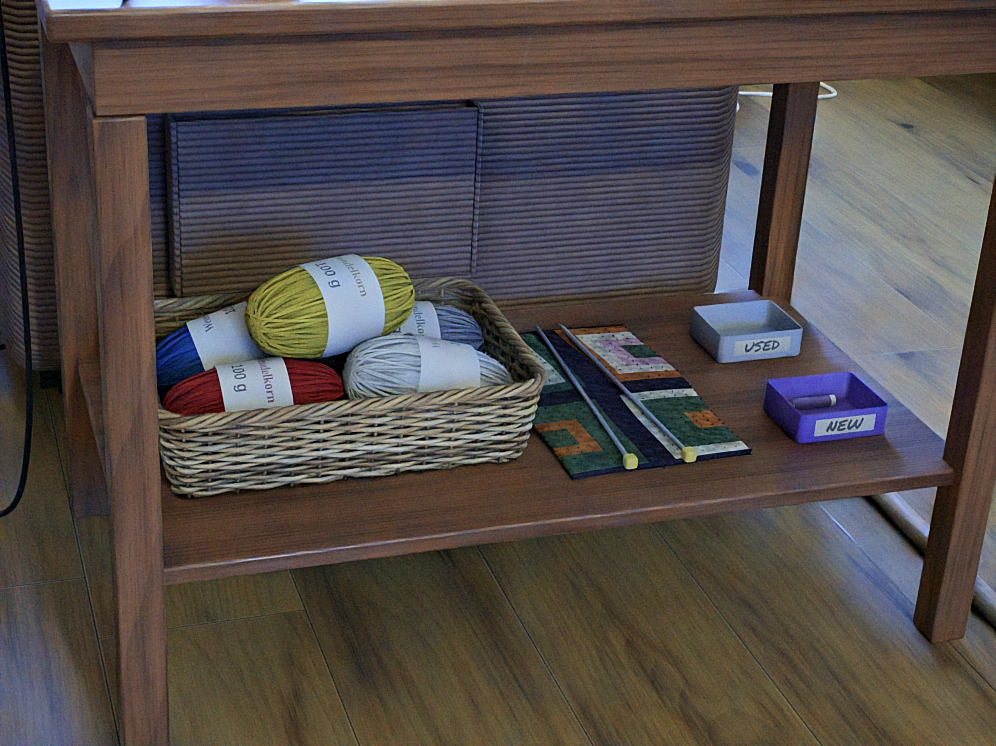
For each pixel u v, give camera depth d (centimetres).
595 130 185.3
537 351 171.8
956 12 133.8
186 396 144.2
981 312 148.9
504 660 156.0
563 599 165.3
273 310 145.9
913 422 163.1
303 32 115.5
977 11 134.3
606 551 173.4
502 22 119.4
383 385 147.4
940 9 129.8
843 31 131.4
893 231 257.4
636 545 174.7
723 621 163.3
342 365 156.4
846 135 297.5
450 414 146.6
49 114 155.7
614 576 169.3
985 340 148.7
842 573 172.0
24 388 198.6
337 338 148.1
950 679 156.9
